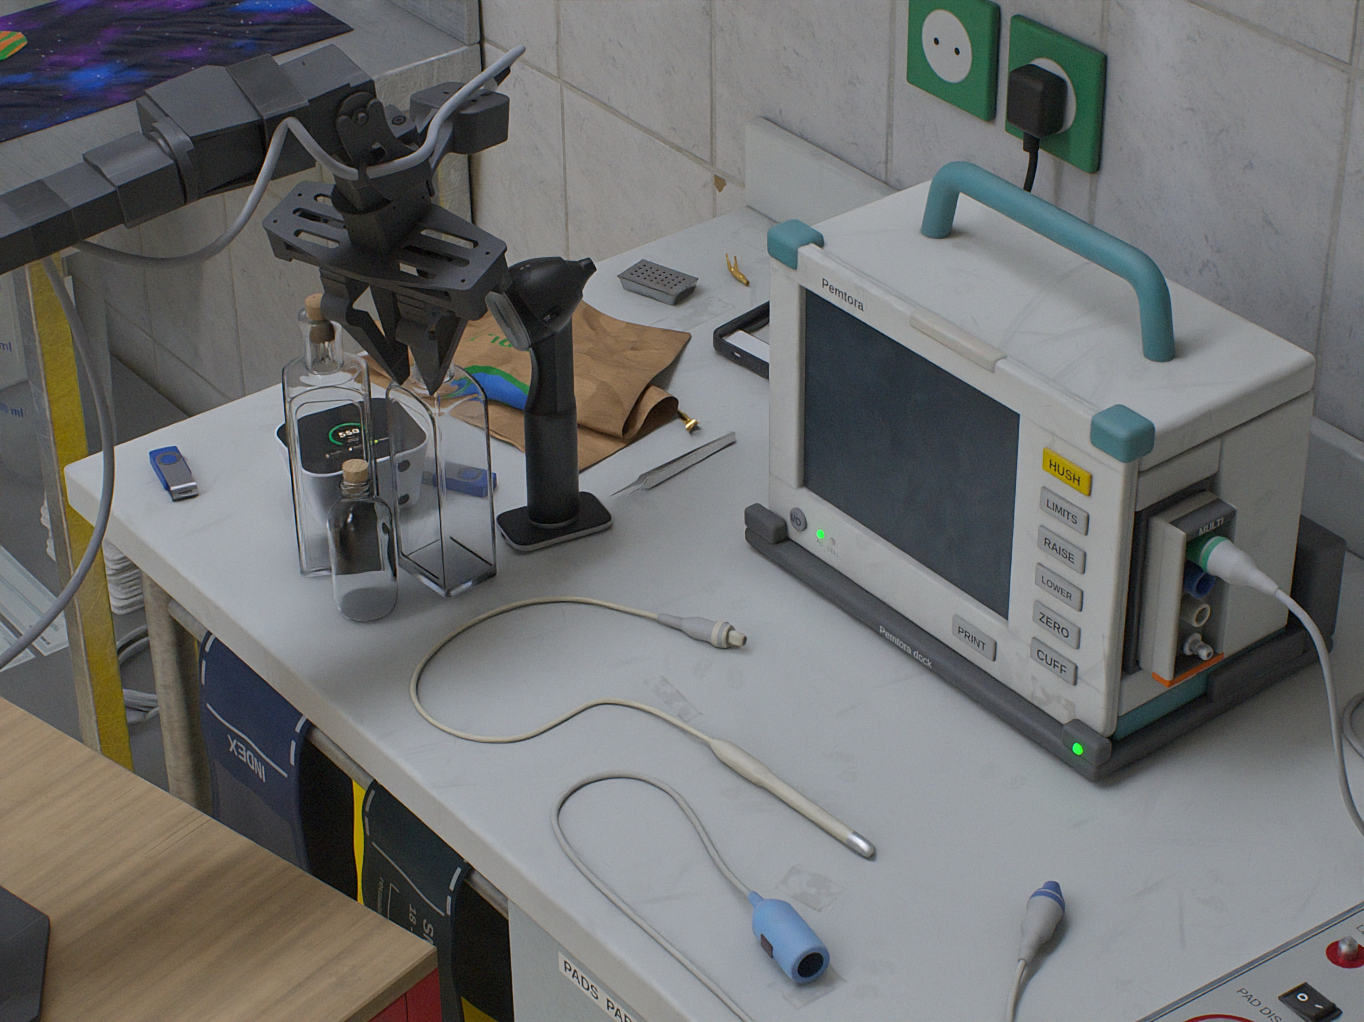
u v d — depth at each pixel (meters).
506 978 1.858
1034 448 1.619
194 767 2.092
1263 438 1.632
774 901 1.551
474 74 2.520
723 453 1.963
